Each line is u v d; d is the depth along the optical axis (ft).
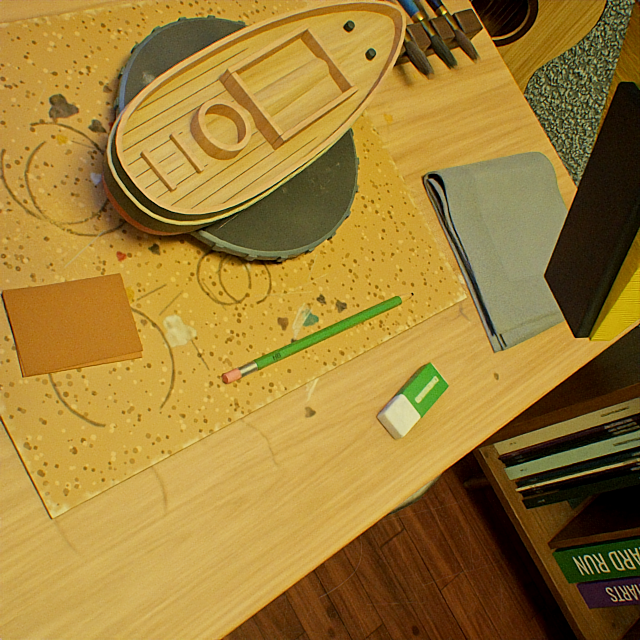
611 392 3.973
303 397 1.904
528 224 2.426
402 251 2.176
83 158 1.805
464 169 2.322
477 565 5.081
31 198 1.718
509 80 2.633
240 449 1.787
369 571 4.703
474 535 5.140
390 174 2.240
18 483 1.545
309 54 1.933
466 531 5.119
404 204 2.231
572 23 4.367
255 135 1.795
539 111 5.461
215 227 1.819
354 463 1.916
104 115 1.863
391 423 1.961
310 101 1.898
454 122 2.445
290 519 1.794
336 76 1.933
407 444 2.006
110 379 1.683
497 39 4.454
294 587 4.451
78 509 1.584
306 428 1.883
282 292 1.952
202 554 1.675
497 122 2.541
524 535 4.759
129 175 1.578
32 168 1.740
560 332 2.391
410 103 2.378
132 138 1.643
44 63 1.829
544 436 4.525
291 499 1.810
